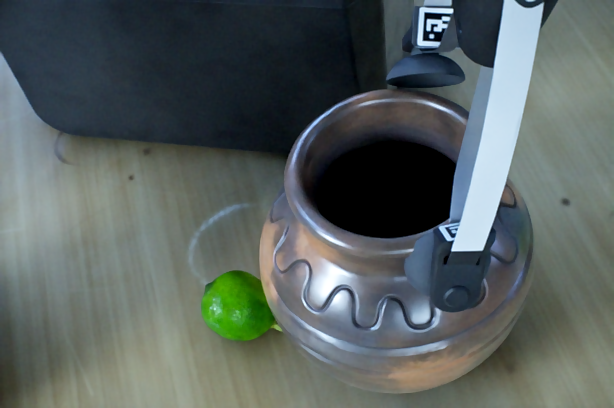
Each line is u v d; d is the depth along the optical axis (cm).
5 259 64.2
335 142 48.1
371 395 54.5
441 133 47.6
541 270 58.2
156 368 57.5
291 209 44.7
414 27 44.4
